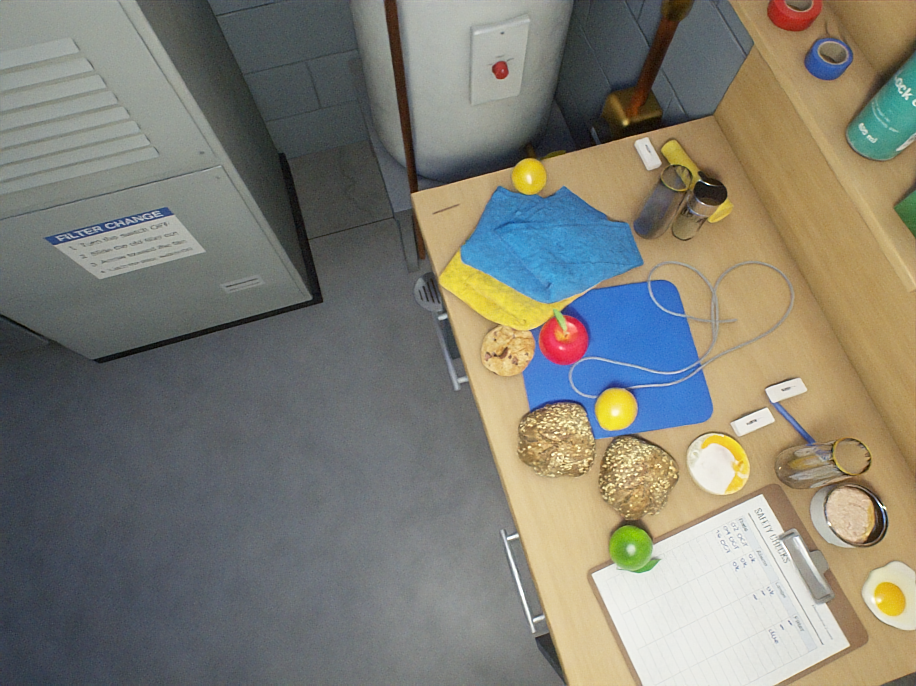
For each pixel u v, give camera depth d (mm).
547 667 1566
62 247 1255
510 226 908
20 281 1319
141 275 1437
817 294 936
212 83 1219
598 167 1030
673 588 797
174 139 1075
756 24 753
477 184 1018
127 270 1400
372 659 1572
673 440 868
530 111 1424
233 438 1772
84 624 1601
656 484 813
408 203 1585
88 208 1172
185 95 999
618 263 934
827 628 780
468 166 1527
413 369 1845
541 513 834
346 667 1566
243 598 1623
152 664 1569
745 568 805
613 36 1371
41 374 1841
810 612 787
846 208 832
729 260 968
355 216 2031
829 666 769
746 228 989
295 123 1961
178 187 1193
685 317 929
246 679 1557
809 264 935
